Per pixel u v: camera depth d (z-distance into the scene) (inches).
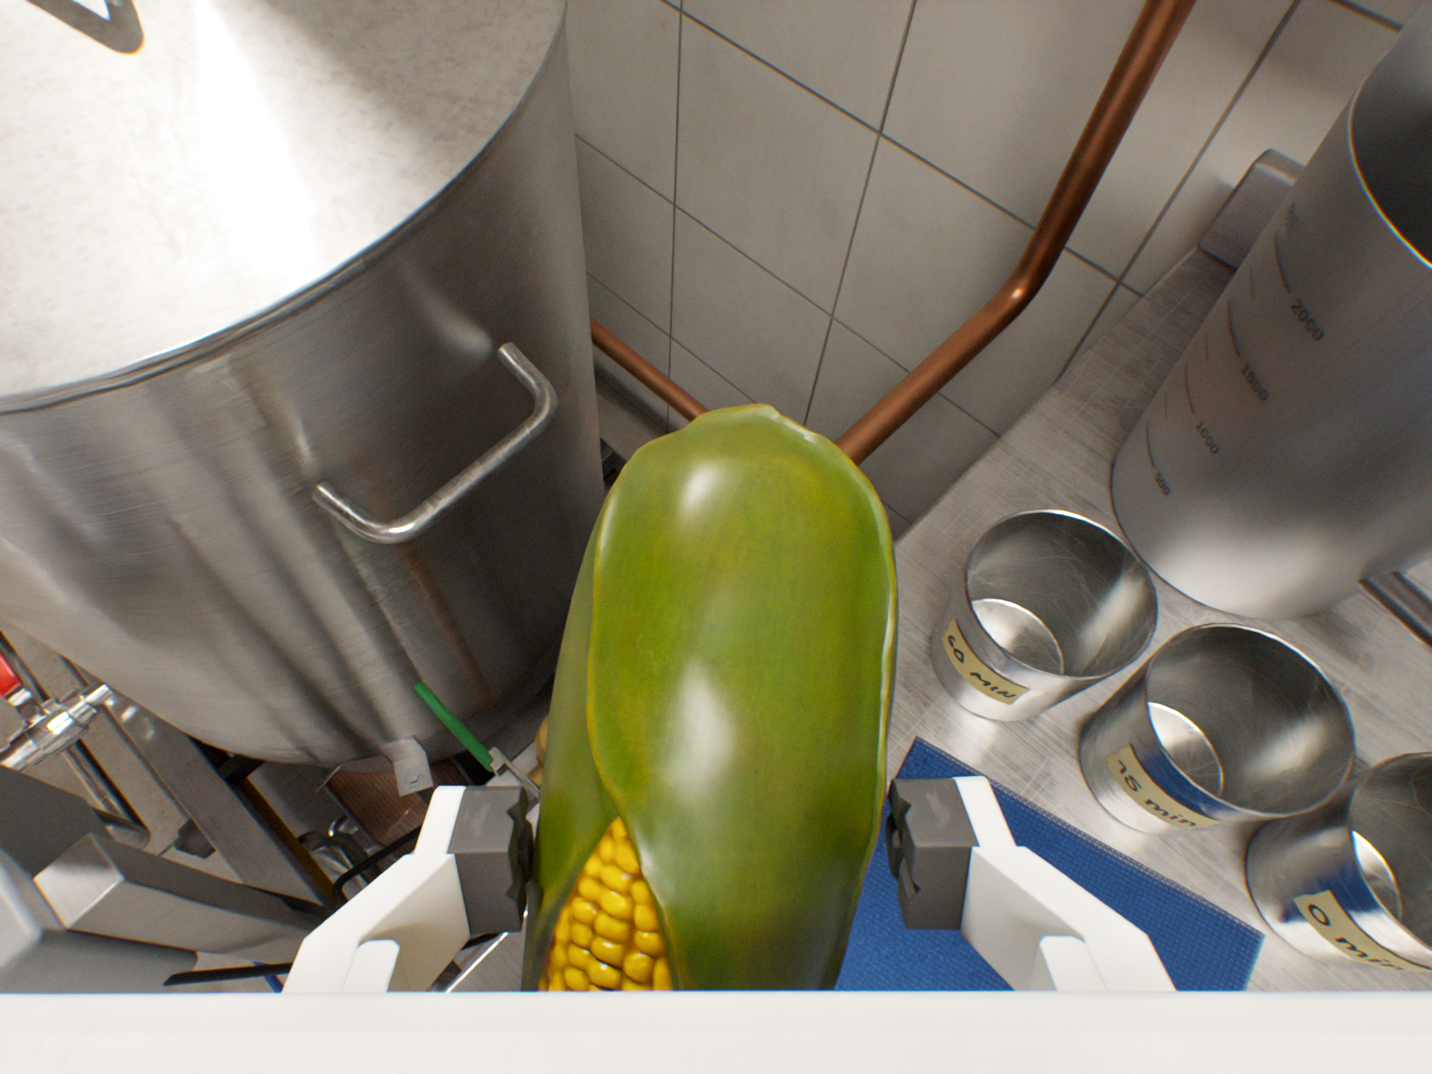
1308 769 14.01
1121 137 20.04
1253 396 13.74
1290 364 12.91
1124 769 14.57
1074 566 15.83
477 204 16.69
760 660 5.68
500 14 16.83
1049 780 16.15
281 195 14.96
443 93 15.96
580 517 30.75
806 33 26.83
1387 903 15.14
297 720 28.23
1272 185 19.08
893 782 6.07
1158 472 16.48
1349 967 14.83
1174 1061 3.94
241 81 15.90
